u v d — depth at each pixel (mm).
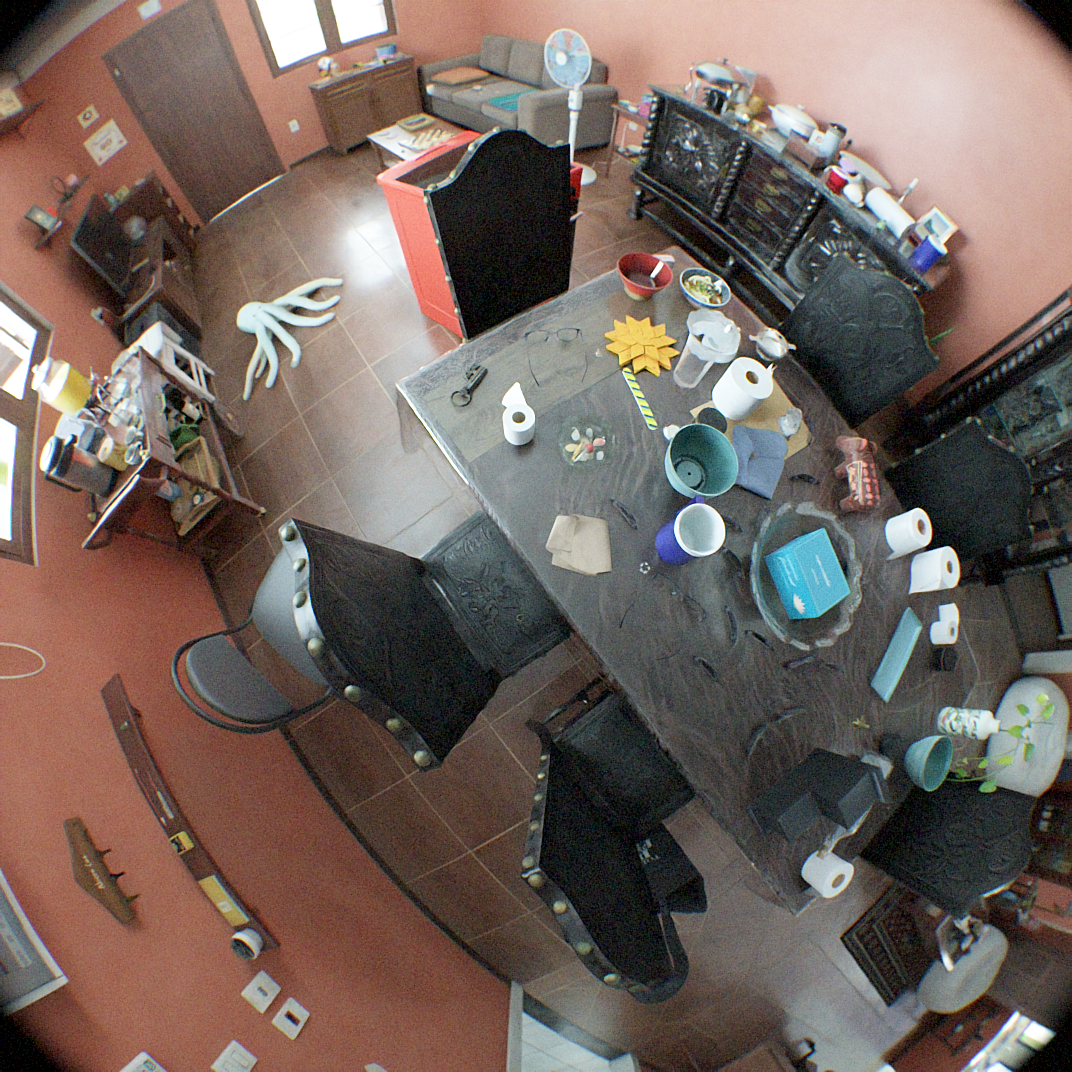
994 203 589
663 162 1652
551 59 1325
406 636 685
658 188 1791
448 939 1162
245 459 1697
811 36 632
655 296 1013
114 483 882
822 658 801
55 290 769
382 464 1697
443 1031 654
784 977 1090
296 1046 303
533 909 1276
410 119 1854
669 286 1026
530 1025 1061
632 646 806
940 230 887
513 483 878
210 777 861
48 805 282
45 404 718
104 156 894
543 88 2084
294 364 1789
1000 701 1443
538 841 536
